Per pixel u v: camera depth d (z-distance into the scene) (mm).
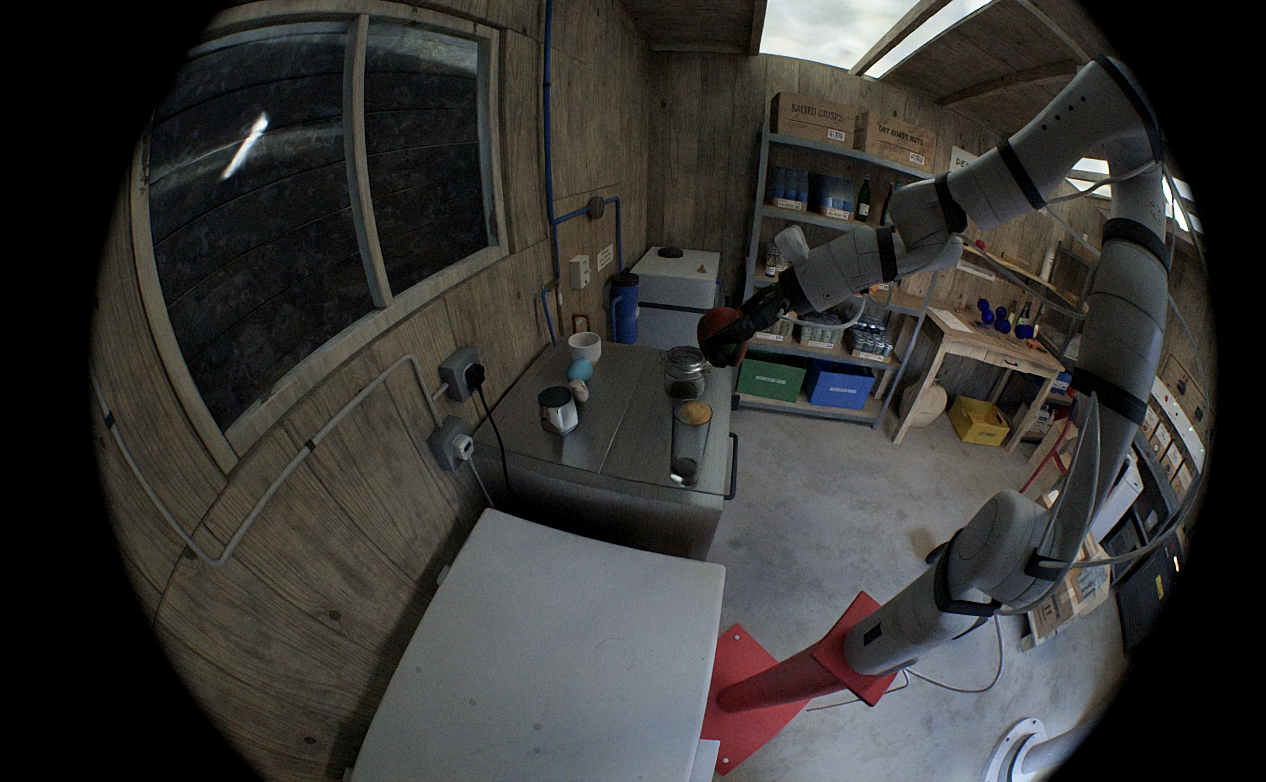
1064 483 115
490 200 720
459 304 650
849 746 613
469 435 675
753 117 1635
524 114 687
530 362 997
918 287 1920
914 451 1902
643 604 521
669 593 540
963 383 2179
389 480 493
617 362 966
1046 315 1602
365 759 152
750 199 1925
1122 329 74
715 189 1939
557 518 725
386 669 387
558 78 770
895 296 1741
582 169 1092
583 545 616
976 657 727
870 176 1641
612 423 764
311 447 316
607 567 580
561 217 959
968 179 205
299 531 287
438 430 615
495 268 752
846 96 1405
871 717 695
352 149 321
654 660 435
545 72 658
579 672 410
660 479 639
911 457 1861
